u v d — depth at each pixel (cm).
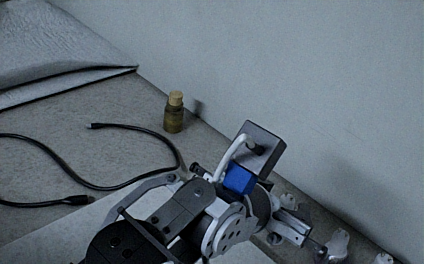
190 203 43.8
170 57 97.5
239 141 44.8
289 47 76.2
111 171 81.8
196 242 44.6
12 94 93.3
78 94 98.0
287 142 82.9
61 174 79.8
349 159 75.1
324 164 78.9
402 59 64.0
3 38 107.4
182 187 45.9
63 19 115.2
